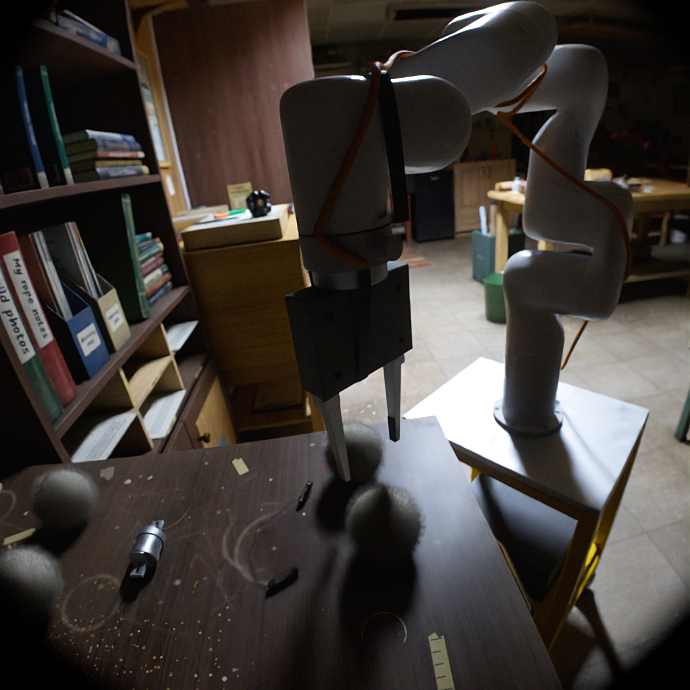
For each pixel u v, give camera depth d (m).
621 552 0.997
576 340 0.643
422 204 4.606
